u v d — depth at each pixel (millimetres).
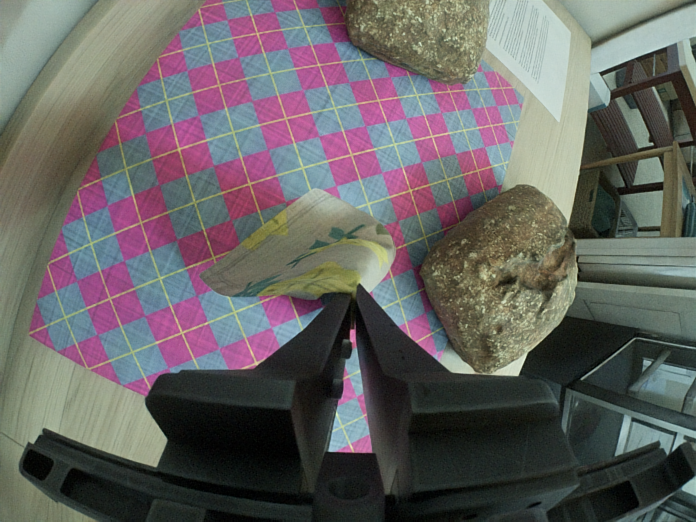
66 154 166
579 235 1591
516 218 233
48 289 180
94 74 149
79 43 118
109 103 186
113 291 199
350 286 117
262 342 237
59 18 101
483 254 228
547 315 229
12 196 126
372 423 89
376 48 238
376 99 263
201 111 216
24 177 131
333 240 238
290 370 72
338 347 93
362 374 105
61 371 184
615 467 50
